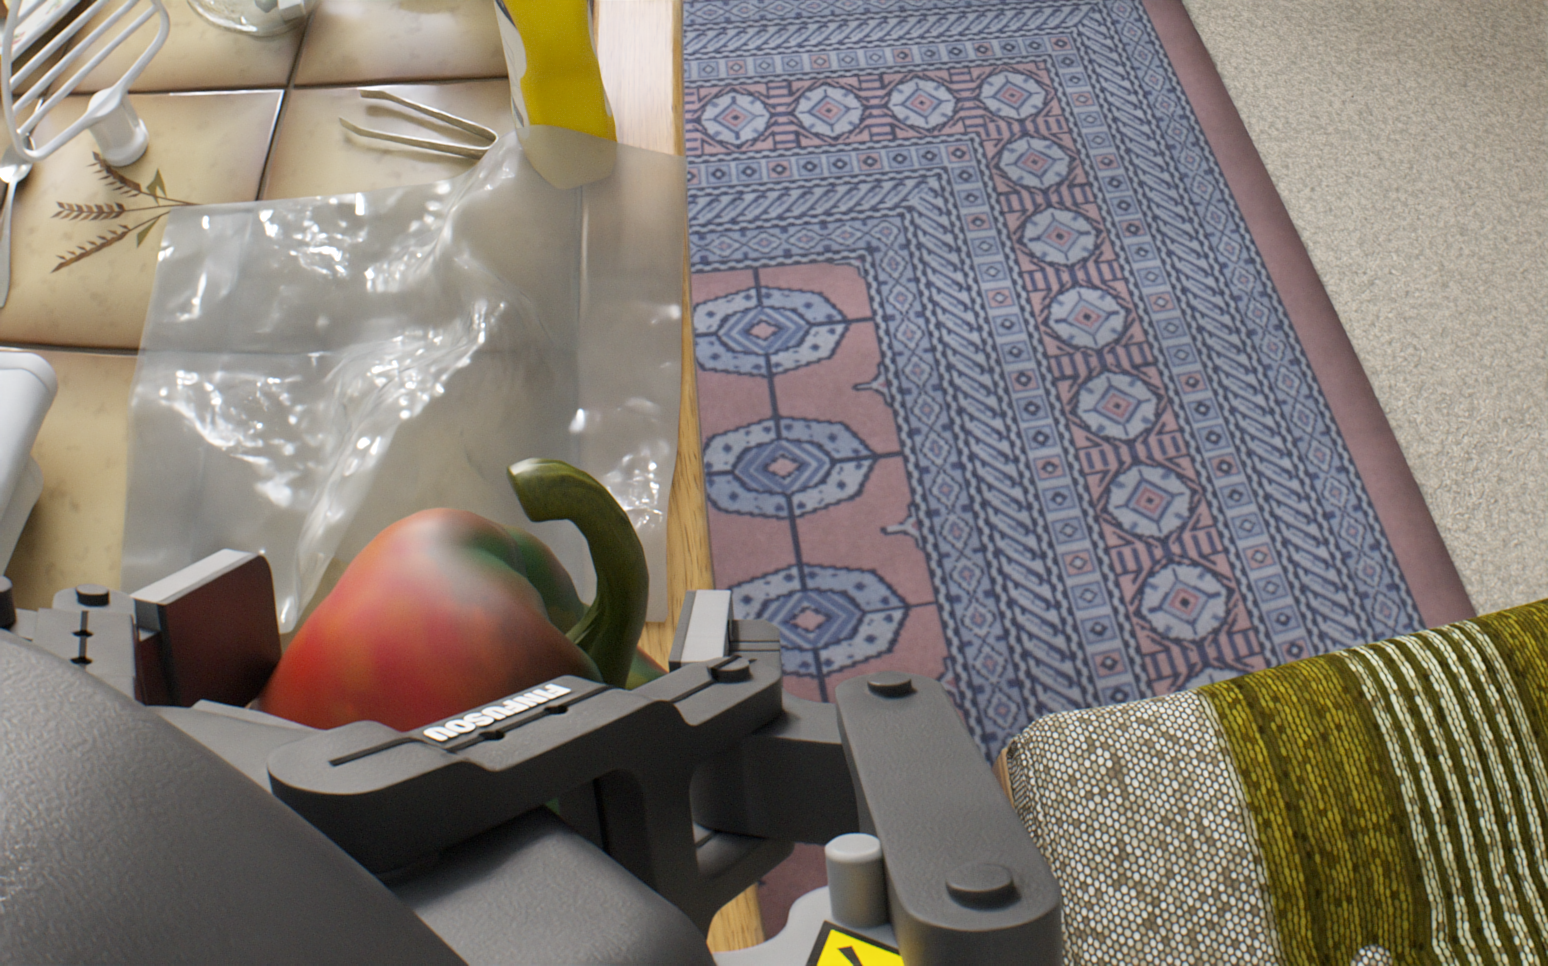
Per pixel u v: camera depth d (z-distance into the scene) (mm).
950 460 1110
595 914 62
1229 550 1063
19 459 362
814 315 1221
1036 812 531
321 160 602
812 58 1518
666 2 744
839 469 1085
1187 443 1155
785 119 1431
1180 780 539
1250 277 1333
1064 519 1074
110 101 551
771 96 1457
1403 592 1036
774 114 1434
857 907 73
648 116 668
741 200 1326
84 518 402
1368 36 1709
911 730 102
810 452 1095
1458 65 1684
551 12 538
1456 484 1146
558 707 90
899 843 77
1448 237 1422
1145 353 1237
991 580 1015
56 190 539
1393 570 1055
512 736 82
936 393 1168
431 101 650
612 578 148
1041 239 1341
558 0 539
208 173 577
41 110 500
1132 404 1185
